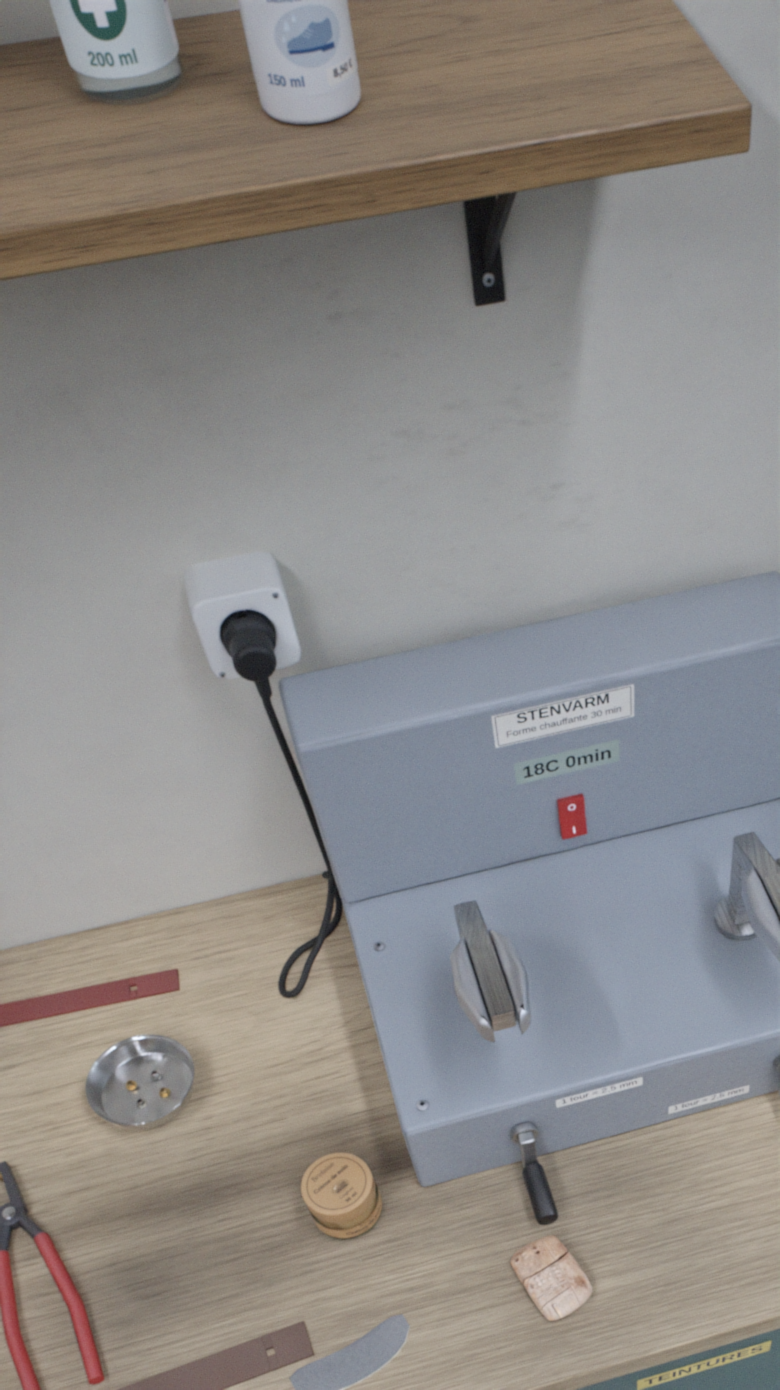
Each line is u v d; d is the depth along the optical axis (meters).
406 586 0.970
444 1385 0.949
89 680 0.958
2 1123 1.065
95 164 0.583
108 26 0.581
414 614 0.993
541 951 1.030
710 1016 0.997
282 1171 1.039
